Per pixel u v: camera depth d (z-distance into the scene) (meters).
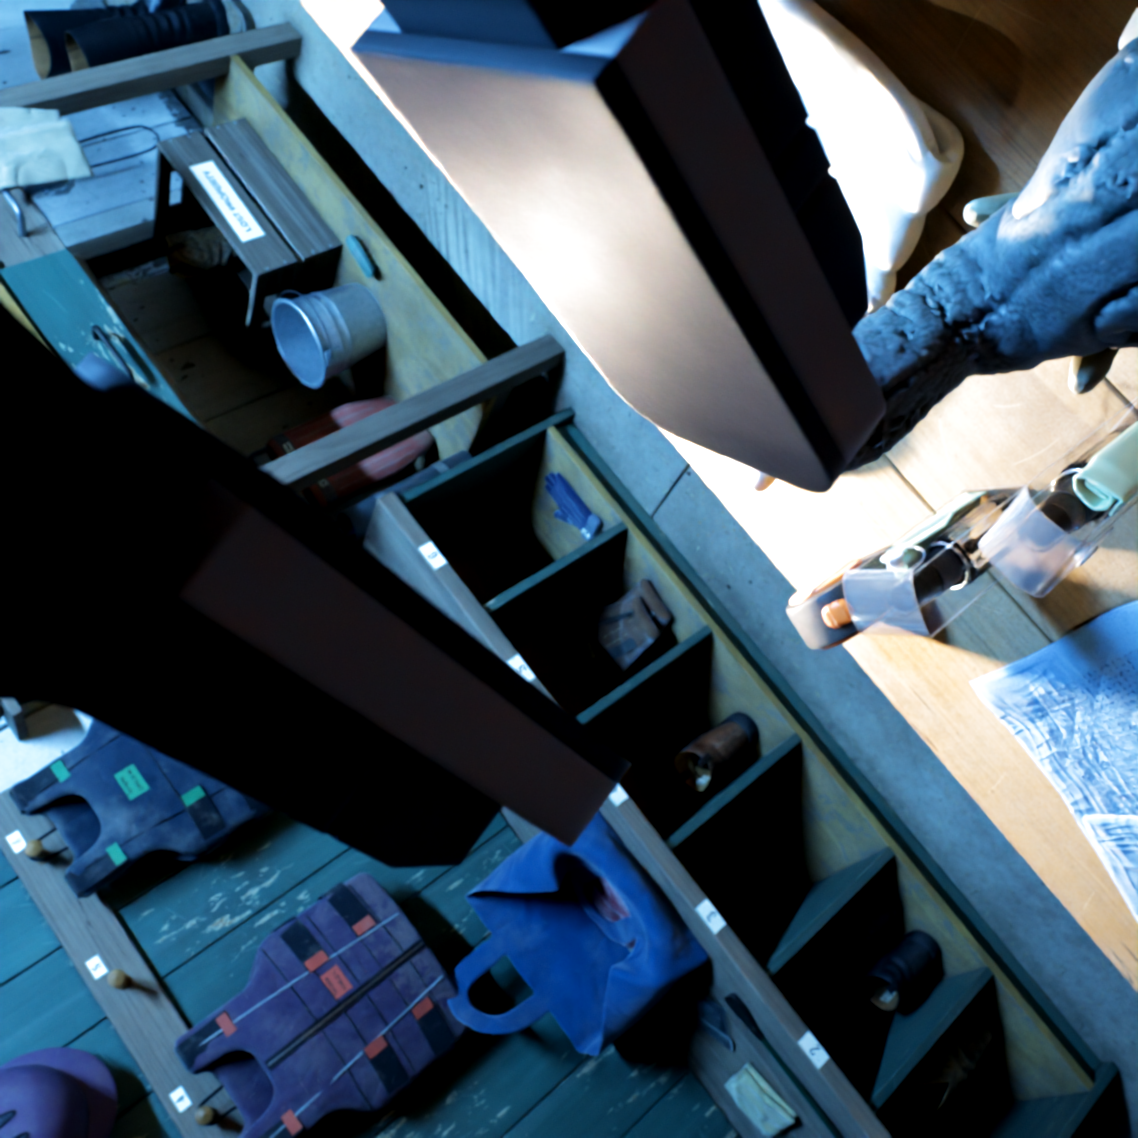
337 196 2.285
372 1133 1.961
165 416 0.057
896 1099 2.279
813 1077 1.845
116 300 2.597
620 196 0.062
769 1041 1.900
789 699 2.190
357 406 2.429
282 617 0.053
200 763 0.058
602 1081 2.119
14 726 2.032
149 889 2.034
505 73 0.058
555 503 2.379
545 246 0.075
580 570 2.263
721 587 2.227
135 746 2.010
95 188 2.724
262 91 2.327
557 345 2.250
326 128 2.522
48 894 1.960
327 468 1.974
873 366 0.373
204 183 2.302
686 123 0.058
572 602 2.479
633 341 0.079
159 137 2.781
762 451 0.082
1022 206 0.357
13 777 2.064
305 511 0.052
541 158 0.064
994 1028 2.060
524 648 2.489
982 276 0.377
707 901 1.900
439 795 0.070
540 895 2.146
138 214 2.727
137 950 1.964
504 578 2.555
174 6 2.694
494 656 0.063
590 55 0.054
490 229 0.079
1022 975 2.070
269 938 1.956
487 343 2.440
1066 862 0.759
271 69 2.579
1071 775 0.715
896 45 0.588
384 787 0.067
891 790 2.127
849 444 0.077
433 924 2.156
